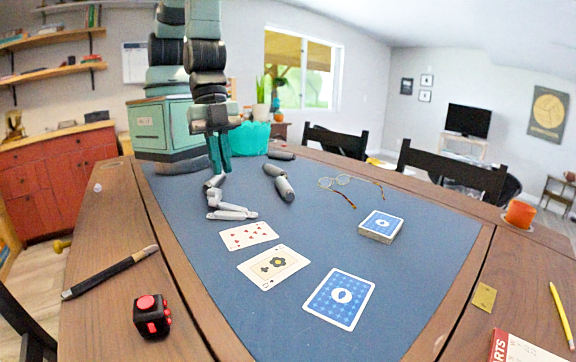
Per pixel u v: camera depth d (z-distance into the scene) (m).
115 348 0.182
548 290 0.243
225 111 0.387
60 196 1.433
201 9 0.328
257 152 0.919
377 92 4.185
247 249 0.358
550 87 2.067
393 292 0.278
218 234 0.393
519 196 2.899
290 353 0.204
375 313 0.249
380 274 0.311
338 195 0.572
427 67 3.593
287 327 0.232
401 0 1.958
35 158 1.213
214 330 0.222
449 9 1.846
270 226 0.425
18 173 1.142
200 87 0.382
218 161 0.425
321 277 0.306
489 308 0.235
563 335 0.166
